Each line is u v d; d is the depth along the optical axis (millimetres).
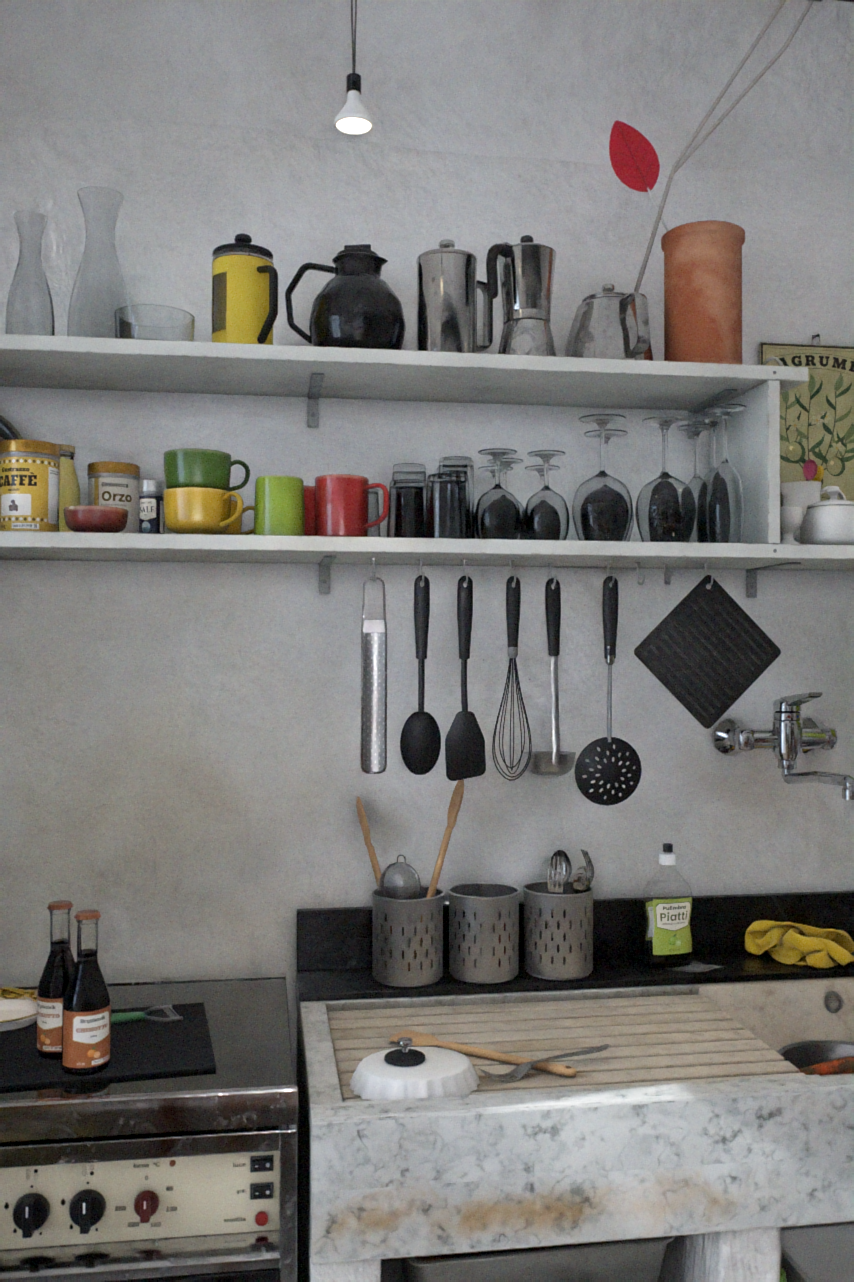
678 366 1722
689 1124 1358
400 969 1755
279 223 1874
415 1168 1308
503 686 1922
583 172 1956
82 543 1588
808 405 2002
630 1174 1347
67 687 1815
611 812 1950
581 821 1942
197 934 1845
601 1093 1368
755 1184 1370
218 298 1760
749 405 1812
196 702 1846
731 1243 1379
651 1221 1350
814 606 2011
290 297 1783
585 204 1955
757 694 1994
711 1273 1402
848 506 1792
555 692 1826
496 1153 1323
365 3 1803
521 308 1759
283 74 1857
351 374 1719
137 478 1767
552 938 1910
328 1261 1292
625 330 1763
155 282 1842
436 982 1785
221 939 1850
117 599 1829
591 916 1825
